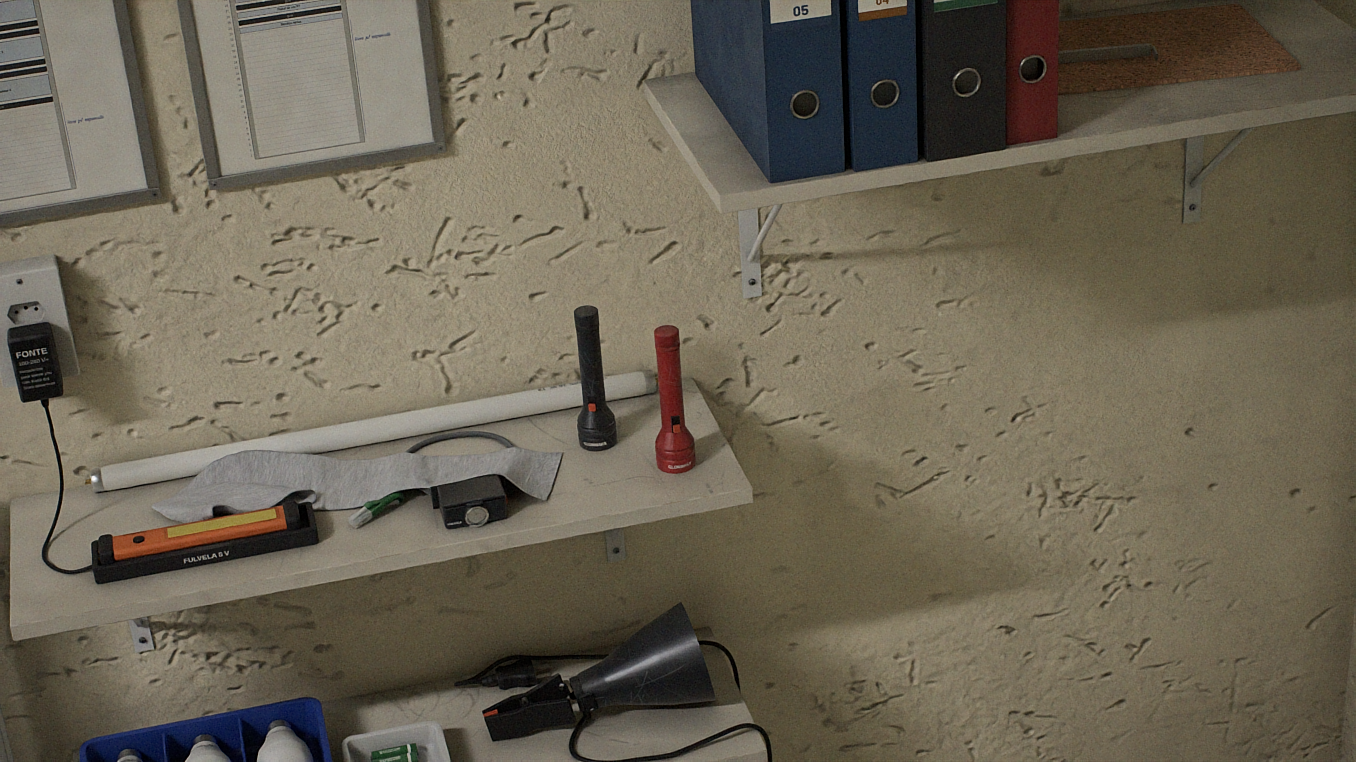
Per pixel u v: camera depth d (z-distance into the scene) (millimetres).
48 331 2222
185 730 2473
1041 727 2839
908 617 2710
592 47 2283
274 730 2458
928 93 2057
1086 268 2539
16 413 2322
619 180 2358
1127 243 2537
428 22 2220
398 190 2306
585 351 2317
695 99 2255
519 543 2251
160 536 2230
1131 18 2357
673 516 2278
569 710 2470
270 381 2373
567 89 2298
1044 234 2506
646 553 2581
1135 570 2757
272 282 2321
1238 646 2853
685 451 2307
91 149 2205
